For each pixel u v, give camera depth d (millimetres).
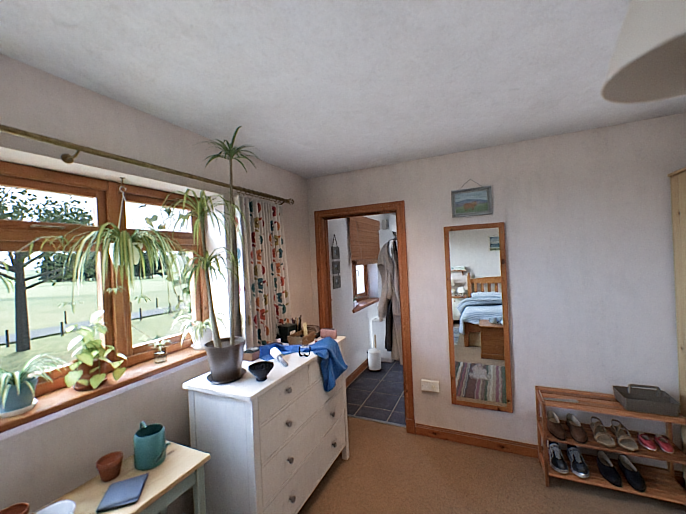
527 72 1386
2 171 1230
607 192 2066
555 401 2001
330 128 1887
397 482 2086
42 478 1165
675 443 1953
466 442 2461
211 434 1541
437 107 1679
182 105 1532
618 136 2035
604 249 2080
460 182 2451
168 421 1631
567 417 2145
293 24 1038
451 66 1315
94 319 1375
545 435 1978
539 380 2256
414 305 2628
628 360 2041
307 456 1839
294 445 1724
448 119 1837
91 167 1370
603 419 2104
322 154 2352
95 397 1388
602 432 1922
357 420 2900
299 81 1373
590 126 2048
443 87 1479
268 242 2308
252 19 1009
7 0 896
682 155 1908
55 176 1383
